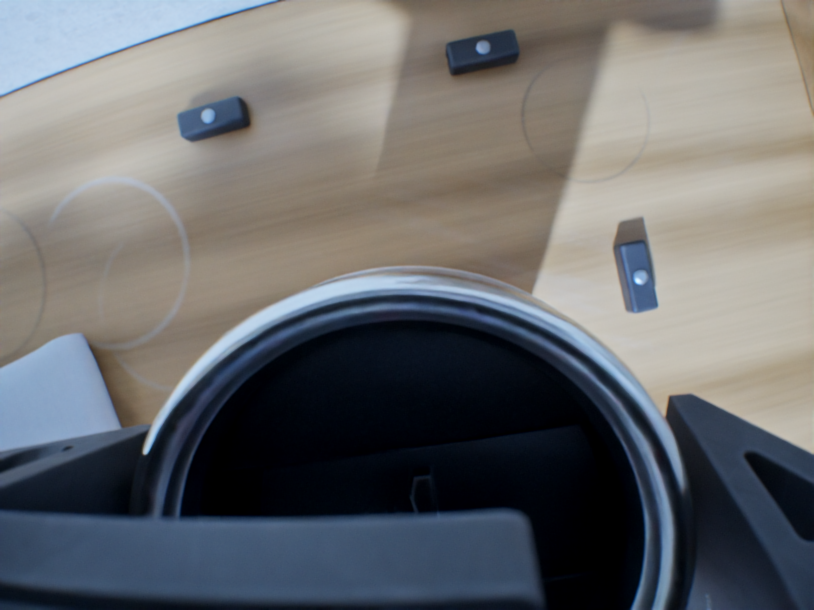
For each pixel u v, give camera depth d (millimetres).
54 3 203
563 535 89
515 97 244
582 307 247
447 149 246
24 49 228
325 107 248
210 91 250
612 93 242
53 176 255
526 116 244
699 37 238
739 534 66
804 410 244
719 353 245
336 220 250
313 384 90
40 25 214
